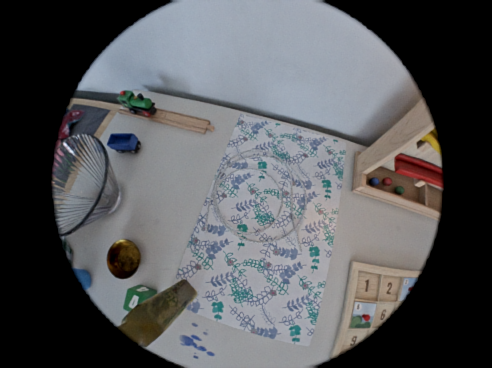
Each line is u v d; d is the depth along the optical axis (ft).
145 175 1.316
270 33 0.928
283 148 1.399
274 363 0.902
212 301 1.032
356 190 1.240
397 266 1.094
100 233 1.160
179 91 1.652
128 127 1.470
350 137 1.524
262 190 1.279
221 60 1.203
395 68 0.828
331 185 1.296
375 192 1.167
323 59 0.975
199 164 1.349
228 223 1.197
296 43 0.939
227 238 1.164
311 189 1.285
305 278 1.082
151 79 1.581
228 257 1.124
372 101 1.112
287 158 1.369
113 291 1.029
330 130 1.533
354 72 0.977
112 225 1.183
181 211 1.226
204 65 1.283
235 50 1.098
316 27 0.814
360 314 0.961
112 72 1.590
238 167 1.340
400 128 0.865
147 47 1.222
